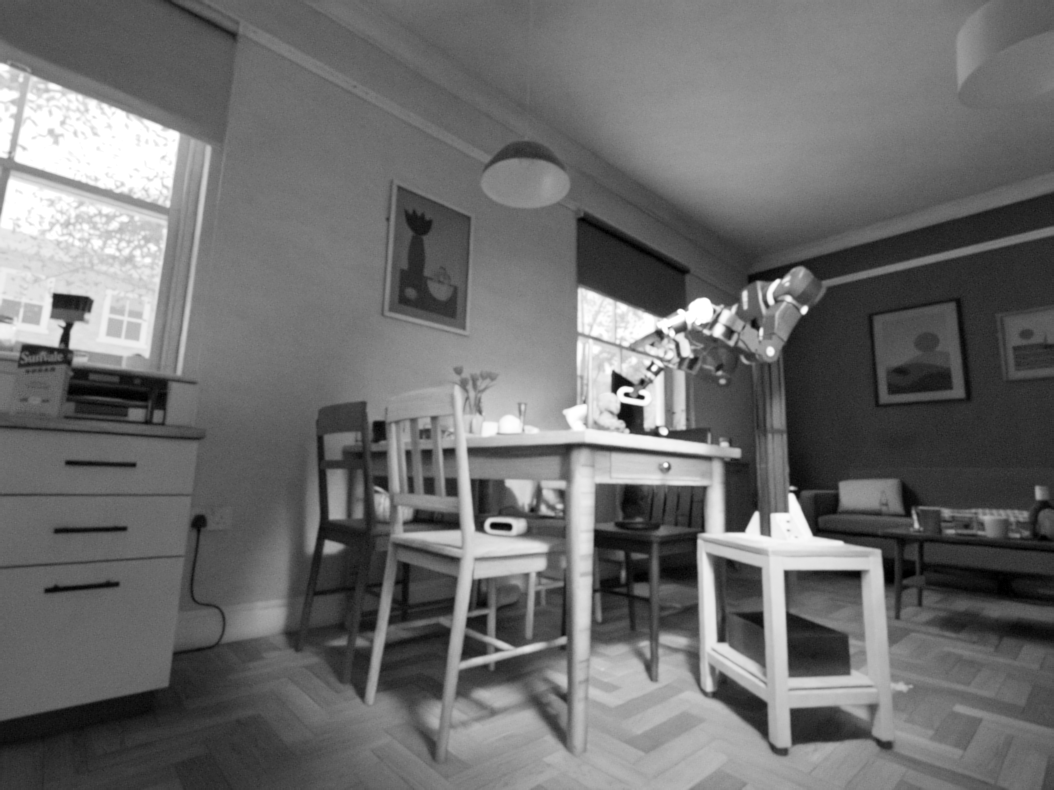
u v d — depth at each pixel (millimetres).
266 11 2262
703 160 3624
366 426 1706
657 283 4131
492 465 1572
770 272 5146
